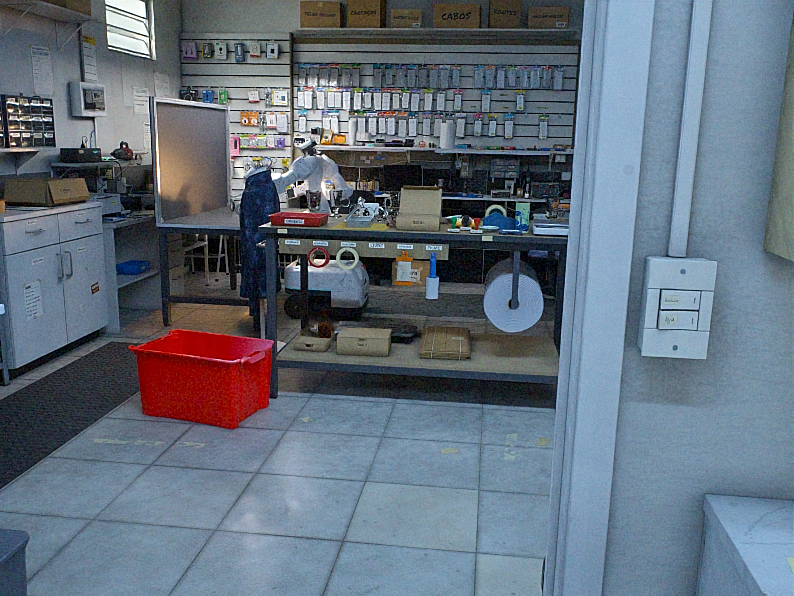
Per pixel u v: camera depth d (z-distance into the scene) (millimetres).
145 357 3475
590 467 949
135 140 6047
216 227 4988
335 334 4104
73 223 4422
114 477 2912
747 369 912
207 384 3398
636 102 849
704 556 949
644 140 870
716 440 935
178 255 5829
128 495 2770
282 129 6778
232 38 6729
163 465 3026
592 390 928
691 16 832
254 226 4267
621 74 845
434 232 3544
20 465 2989
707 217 880
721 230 881
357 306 5419
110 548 2415
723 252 886
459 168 6804
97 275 4722
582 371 927
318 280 5394
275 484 2883
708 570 930
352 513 2674
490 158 6750
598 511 960
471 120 6682
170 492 2800
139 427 3411
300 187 5811
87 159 5004
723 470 942
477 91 6623
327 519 2628
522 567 2359
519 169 6740
